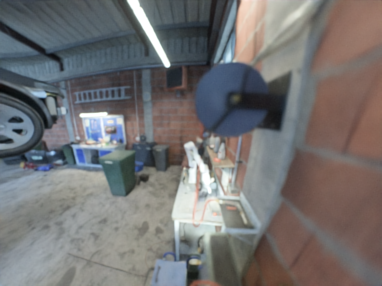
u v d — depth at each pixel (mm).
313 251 282
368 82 201
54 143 4797
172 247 1459
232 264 468
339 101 244
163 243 1510
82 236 1492
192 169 1600
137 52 3423
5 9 2285
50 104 1364
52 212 1835
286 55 393
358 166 210
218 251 530
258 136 625
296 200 366
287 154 416
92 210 2009
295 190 375
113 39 3111
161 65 3268
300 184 356
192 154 1388
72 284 980
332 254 241
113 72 3596
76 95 3892
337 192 243
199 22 2595
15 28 2597
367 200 197
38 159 3912
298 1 328
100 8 2156
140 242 1504
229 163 1089
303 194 340
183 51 3309
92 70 3626
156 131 4015
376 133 190
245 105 449
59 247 1292
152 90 3634
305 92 339
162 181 3184
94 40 2978
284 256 381
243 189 786
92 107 4045
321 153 291
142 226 1769
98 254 1282
